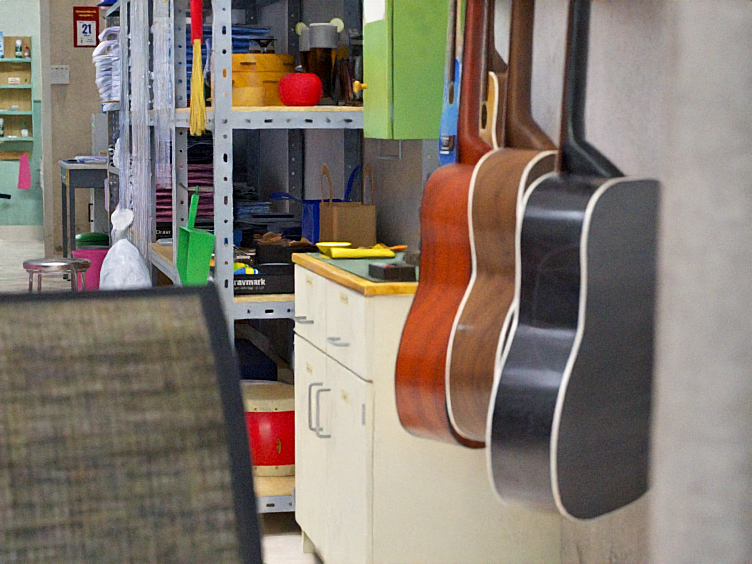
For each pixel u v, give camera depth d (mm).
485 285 2739
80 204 11424
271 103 4377
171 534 1663
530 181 2690
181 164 5007
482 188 2713
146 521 1655
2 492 1606
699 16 1222
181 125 4798
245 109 4096
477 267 2754
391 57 3767
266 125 4108
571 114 2530
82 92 11357
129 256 5087
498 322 2688
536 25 3471
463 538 3349
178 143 4991
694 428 1249
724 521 1242
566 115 2531
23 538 1606
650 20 2880
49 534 1616
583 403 2446
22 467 1618
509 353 2460
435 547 3338
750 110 1203
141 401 1681
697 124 1229
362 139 5089
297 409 4010
